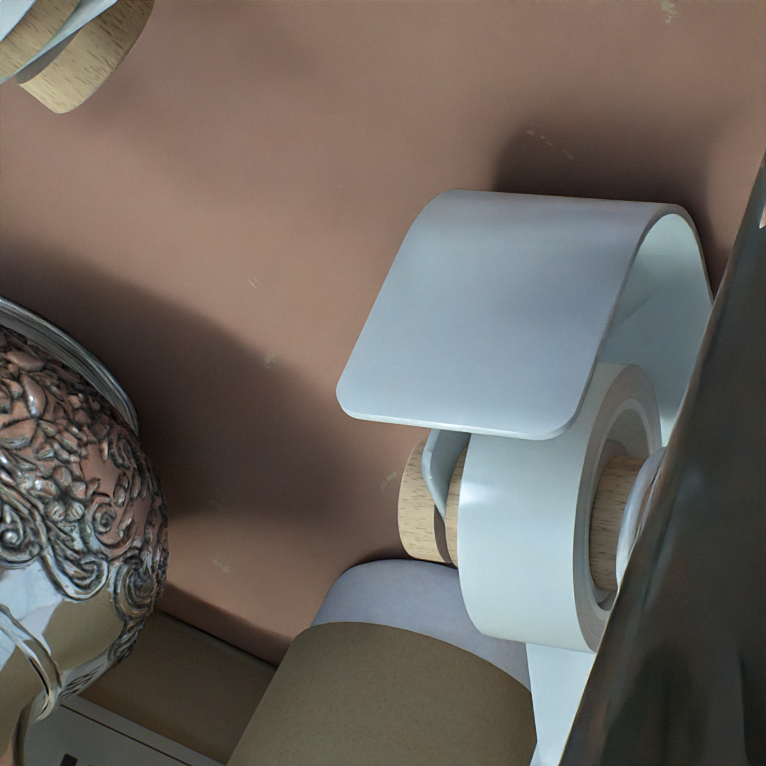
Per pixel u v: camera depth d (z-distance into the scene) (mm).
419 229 228
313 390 307
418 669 324
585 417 232
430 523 246
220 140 260
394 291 221
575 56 224
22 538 288
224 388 315
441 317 217
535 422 203
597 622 241
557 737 270
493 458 233
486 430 205
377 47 234
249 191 267
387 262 271
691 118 226
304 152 256
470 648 330
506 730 325
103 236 289
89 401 304
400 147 249
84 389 305
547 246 220
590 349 208
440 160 248
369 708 319
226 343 303
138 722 388
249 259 281
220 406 321
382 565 342
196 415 326
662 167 235
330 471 327
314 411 312
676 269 247
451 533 245
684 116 227
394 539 340
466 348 213
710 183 235
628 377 242
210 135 260
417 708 319
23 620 294
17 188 286
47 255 299
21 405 292
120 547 301
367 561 351
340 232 268
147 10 193
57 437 293
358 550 348
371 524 338
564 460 230
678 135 230
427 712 319
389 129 246
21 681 300
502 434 204
